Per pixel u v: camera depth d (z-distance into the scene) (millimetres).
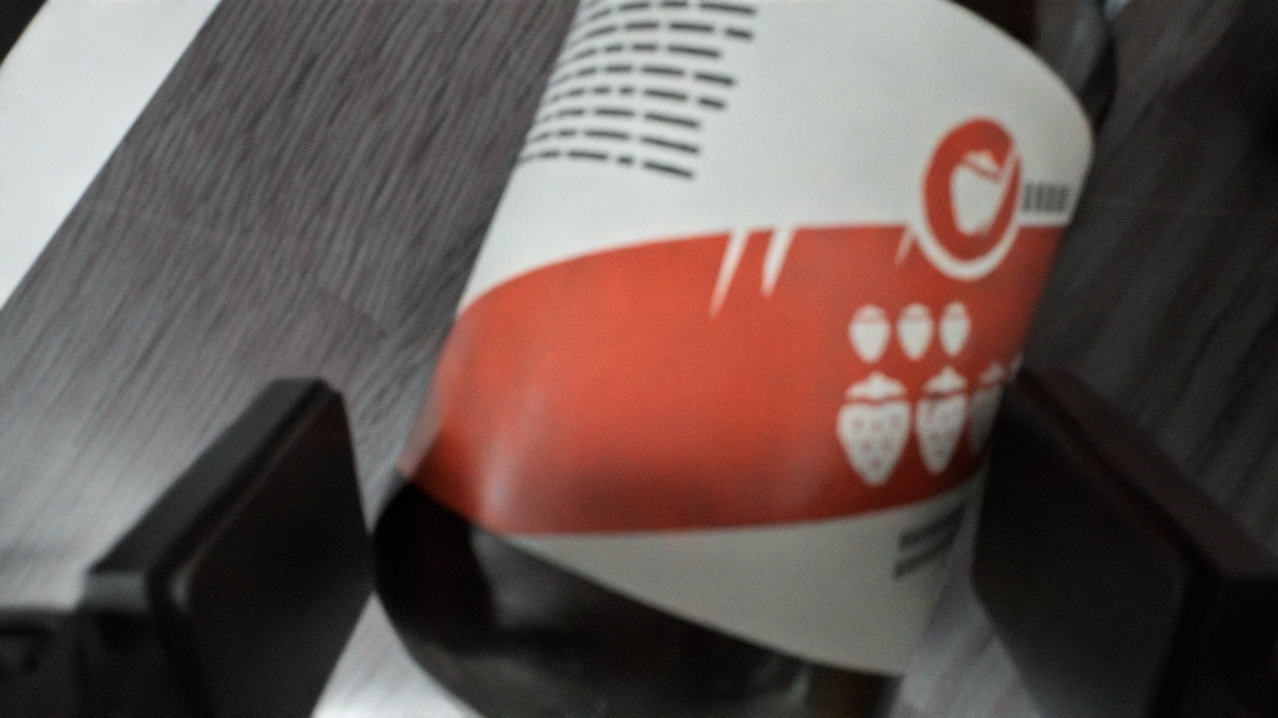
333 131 169
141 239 172
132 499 166
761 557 82
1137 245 147
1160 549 67
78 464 168
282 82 172
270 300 167
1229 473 141
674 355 83
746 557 82
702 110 87
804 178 84
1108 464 79
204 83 174
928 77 85
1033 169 92
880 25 85
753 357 83
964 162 87
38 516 168
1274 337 143
